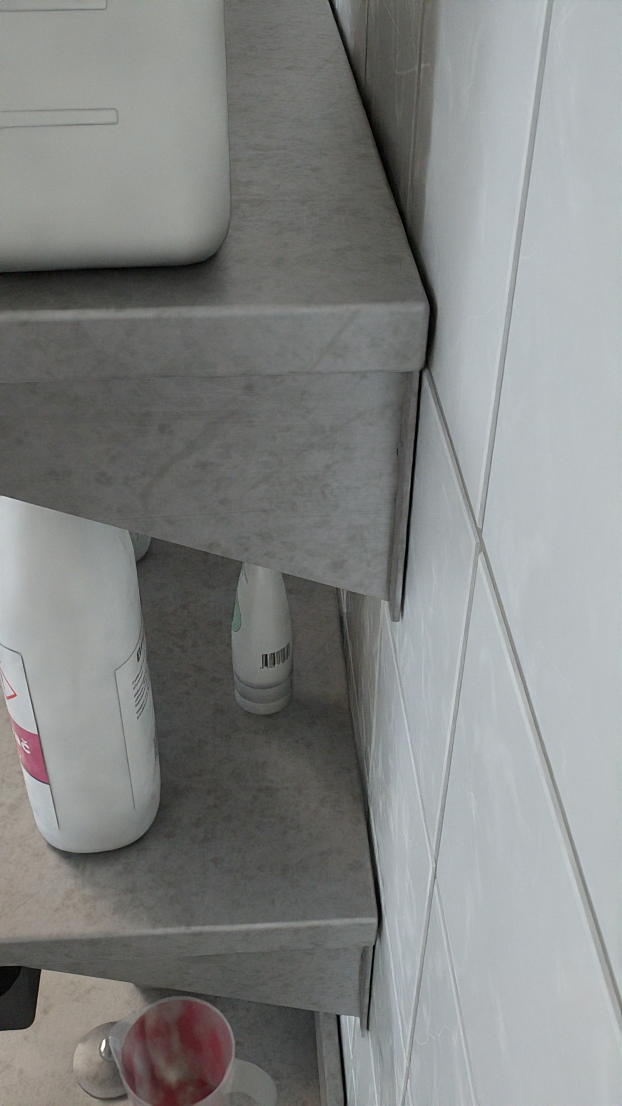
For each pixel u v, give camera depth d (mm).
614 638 189
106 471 407
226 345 346
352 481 417
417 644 411
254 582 589
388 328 346
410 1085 476
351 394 393
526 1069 263
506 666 269
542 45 221
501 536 270
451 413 328
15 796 615
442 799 372
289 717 661
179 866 579
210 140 329
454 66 306
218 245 354
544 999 244
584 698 207
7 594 477
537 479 235
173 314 339
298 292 347
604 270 187
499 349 265
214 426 398
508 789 272
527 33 230
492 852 293
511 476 258
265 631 616
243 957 620
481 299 282
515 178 244
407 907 464
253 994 646
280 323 343
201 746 643
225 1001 1005
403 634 447
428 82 347
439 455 350
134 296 345
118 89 314
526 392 241
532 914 252
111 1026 979
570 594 214
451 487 332
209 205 341
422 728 405
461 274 306
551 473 224
